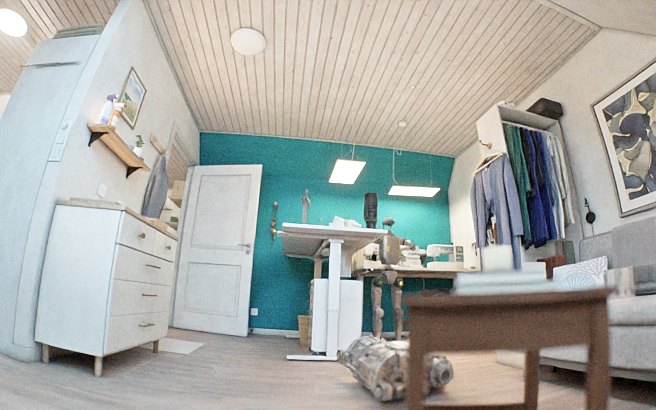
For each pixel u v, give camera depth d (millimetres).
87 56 1536
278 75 2785
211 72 2726
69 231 1280
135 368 1413
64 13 1815
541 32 1944
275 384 1496
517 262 1838
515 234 1849
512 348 542
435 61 2470
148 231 1642
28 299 1121
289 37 2314
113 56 1653
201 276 3377
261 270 3748
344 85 2901
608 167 1753
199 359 1878
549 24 1848
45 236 1242
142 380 1244
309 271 3821
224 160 3983
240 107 3310
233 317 3217
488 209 2174
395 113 3312
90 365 1278
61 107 1422
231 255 3419
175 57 2495
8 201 1234
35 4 1643
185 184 3739
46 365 1085
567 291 523
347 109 3298
